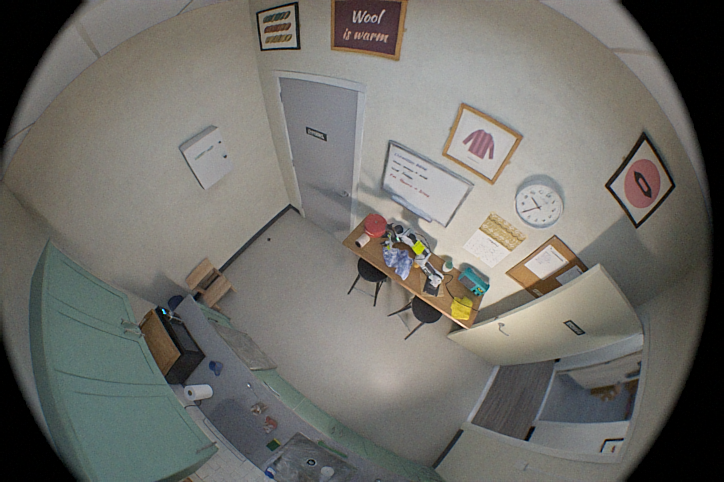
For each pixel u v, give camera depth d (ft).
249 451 2.953
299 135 5.798
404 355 7.064
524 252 3.606
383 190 5.284
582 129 1.394
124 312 2.464
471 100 2.443
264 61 4.088
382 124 3.898
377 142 4.339
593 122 1.173
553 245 2.918
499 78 1.875
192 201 5.427
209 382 3.756
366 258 5.634
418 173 4.216
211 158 4.806
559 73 1.143
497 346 5.442
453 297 5.127
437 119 3.092
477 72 2.029
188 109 3.630
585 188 1.856
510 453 2.530
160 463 0.717
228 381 3.861
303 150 6.246
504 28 1.214
